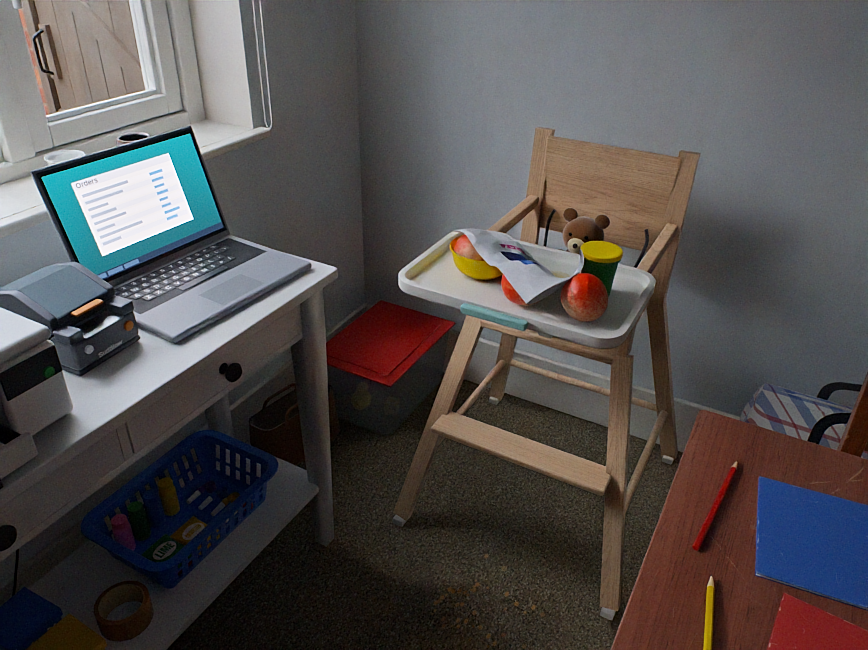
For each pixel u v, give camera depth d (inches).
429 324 86.31
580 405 84.09
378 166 83.58
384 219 86.72
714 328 72.19
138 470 65.79
